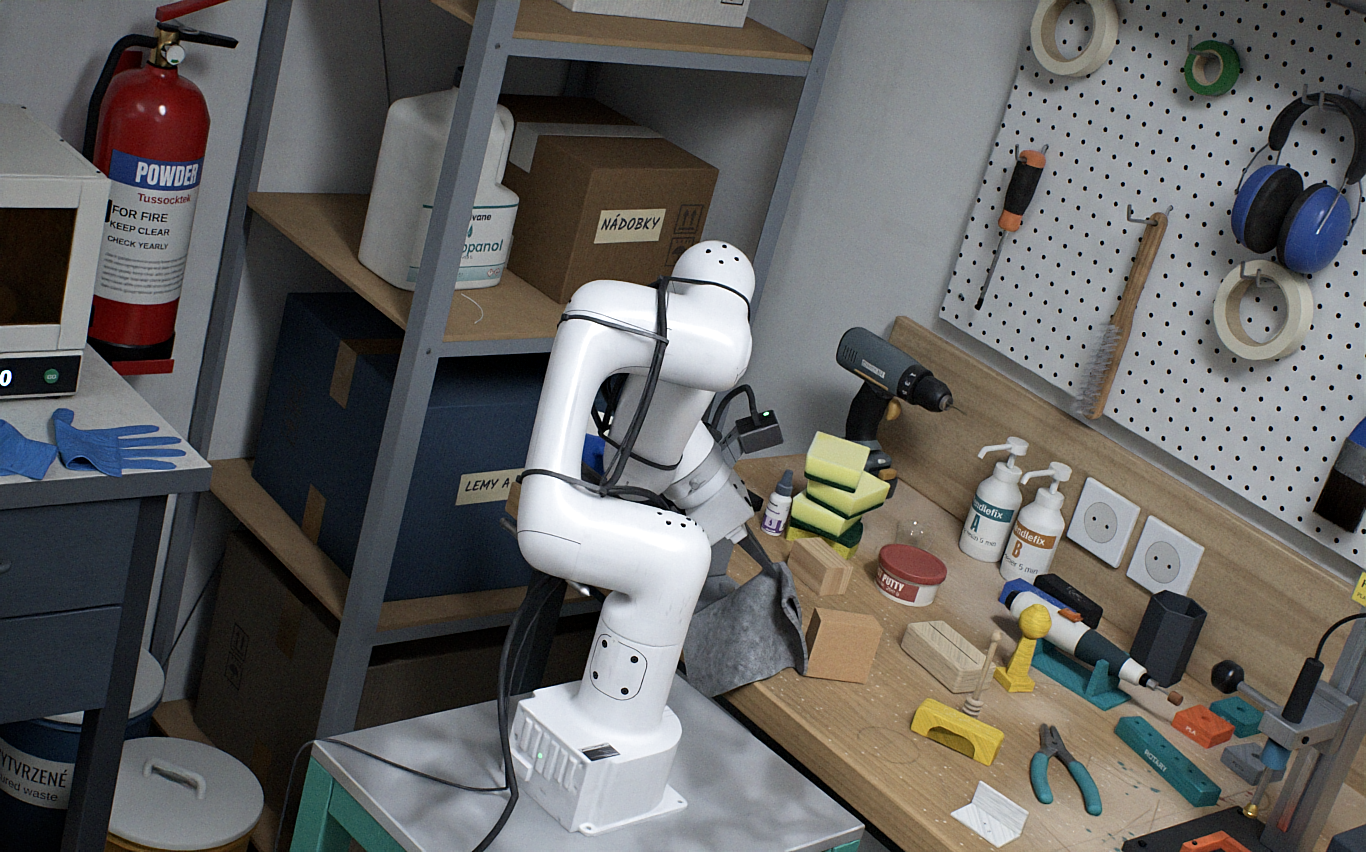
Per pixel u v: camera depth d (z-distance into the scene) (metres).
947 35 2.720
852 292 2.880
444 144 2.655
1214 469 2.423
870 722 2.160
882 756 2.102
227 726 3.162
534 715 1.861
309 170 3.006
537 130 2.861
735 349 1.856
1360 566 2.288
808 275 2.943
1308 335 2.319
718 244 1.936
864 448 2.537
